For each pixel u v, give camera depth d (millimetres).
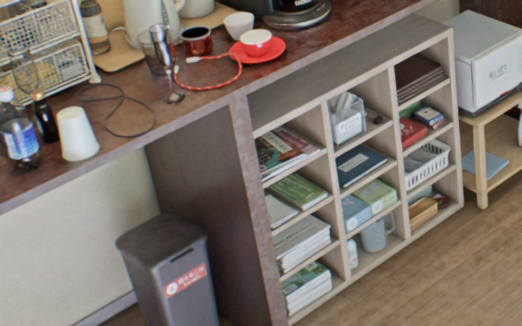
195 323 3233
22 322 3205
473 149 4077
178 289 3127
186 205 3256
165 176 3283
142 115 2660
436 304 3415
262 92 3177
